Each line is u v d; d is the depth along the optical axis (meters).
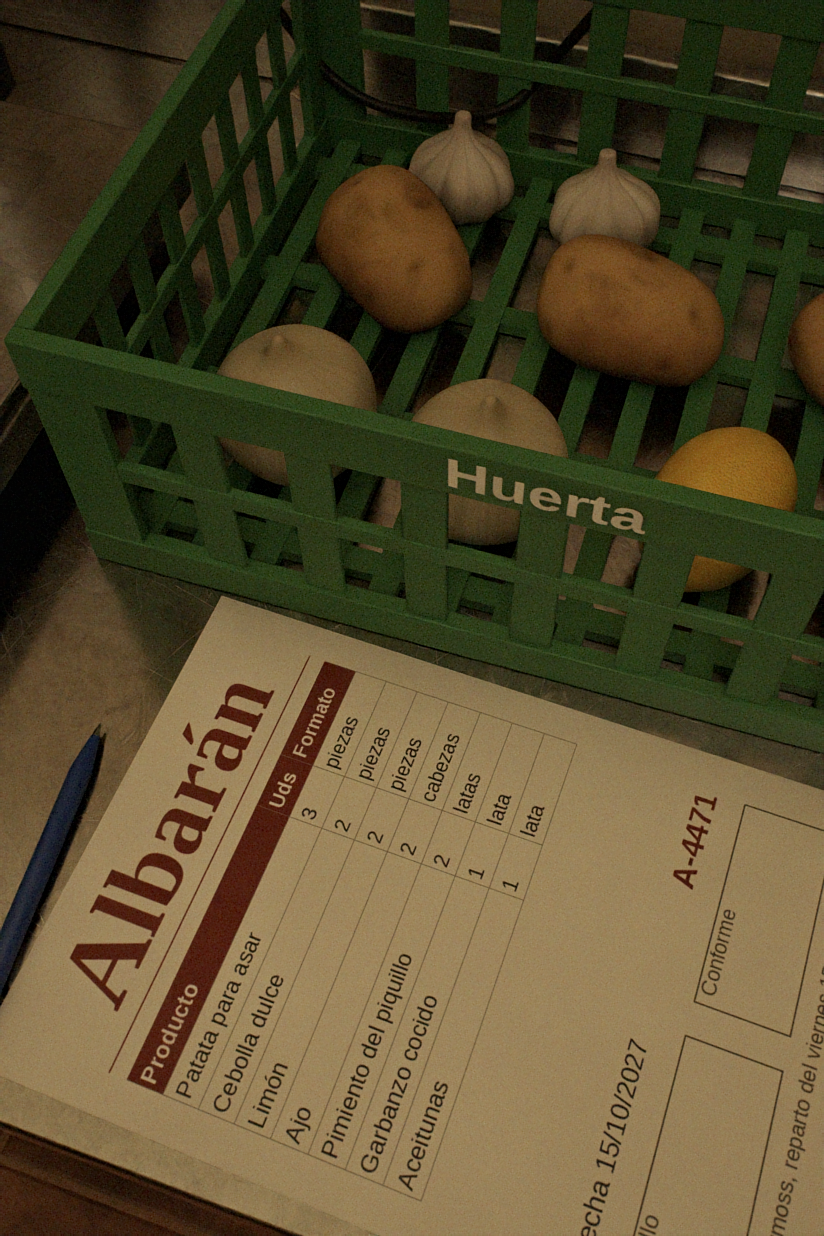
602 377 0.614
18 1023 0.454
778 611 0.439
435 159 0.637
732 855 0.485
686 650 0.526
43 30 0.762
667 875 0.481
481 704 0.520
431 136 0.677
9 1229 1.194
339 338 0.551
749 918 0.472
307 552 0.505
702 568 0.507
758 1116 0.435
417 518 0.460
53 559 0.561
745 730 0.511
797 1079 0.442
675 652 0.525
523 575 0.468
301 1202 0.423
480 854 0.486
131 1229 1.193
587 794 0.499
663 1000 0.456
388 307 0.590
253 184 0.690
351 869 0.483
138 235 0.505
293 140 0.651
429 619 0.517
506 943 0.468
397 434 0.418
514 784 0.501
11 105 0.628
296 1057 0.447
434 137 0.647
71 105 0.727
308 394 0.527
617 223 0.618
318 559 0.507
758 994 0.457
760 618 0.446
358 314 0.638
